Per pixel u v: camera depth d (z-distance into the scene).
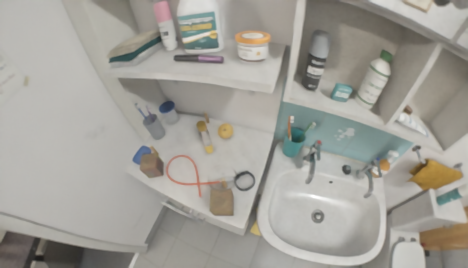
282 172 0.578
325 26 0.279
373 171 0.493
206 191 0.521
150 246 1.069
